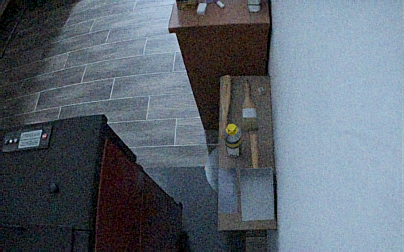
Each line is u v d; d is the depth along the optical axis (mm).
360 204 250
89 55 1955
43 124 658
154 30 2002
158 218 1134
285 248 742
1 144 644
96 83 1875
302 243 516
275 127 990
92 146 638
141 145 1740
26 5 2238
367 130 228
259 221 995
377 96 204
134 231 873
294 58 546
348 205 285
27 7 2229
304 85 466
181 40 1033
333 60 303
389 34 168
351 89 256
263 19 957
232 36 1029
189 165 1705
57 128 653
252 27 970
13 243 560
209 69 1219
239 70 1233
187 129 1768
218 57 1145
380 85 197
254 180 1031
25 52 2021
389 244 189
